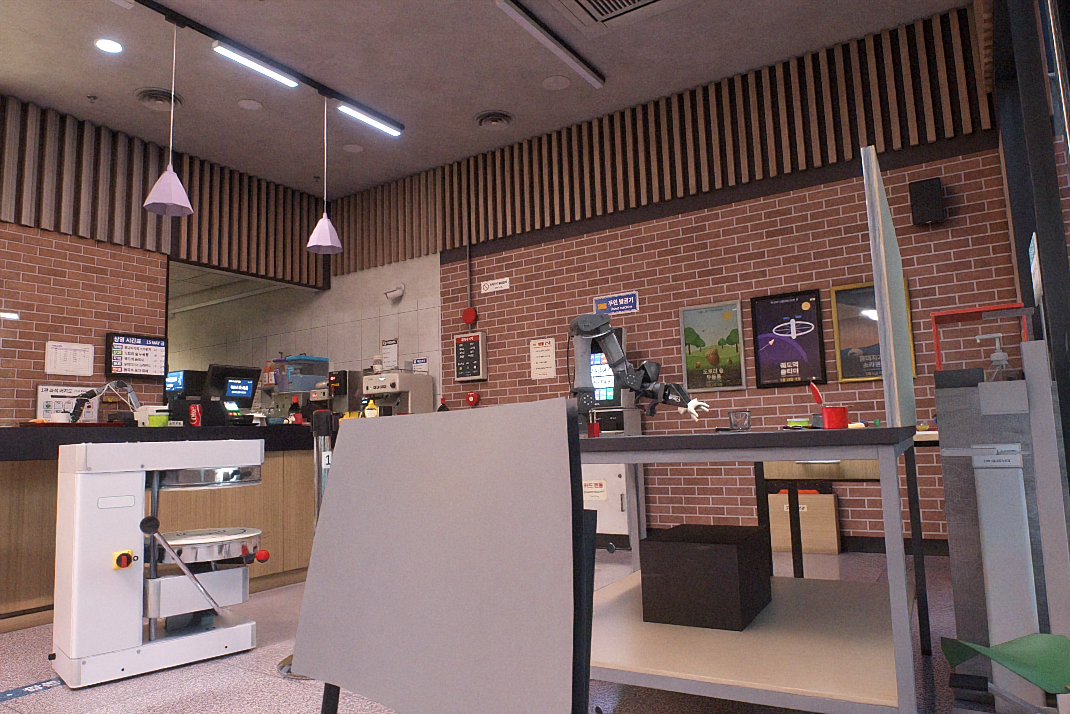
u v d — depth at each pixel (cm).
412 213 660.1
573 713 38.6
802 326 459.1
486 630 48.2
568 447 43.8
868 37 446.4
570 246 562.6
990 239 404.9
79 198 517.5
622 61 471.6
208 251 605.2
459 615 51.6
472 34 433.6
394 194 671.1
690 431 496.1
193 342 847.0
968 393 199.9
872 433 144.2
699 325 497.8
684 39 447.2
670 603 203.1
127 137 552.0
